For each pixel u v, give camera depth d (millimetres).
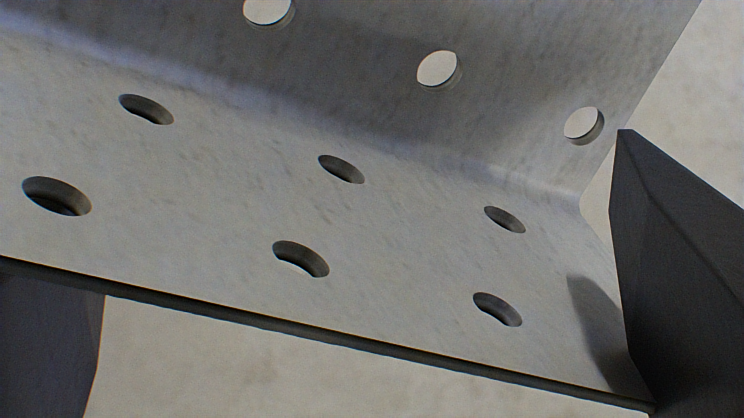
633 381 118
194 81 125
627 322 123
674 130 243
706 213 110
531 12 137
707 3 252
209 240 100
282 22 128
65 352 108
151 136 111
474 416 224
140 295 90
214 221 103
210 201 106
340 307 101
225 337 229
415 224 124
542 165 148
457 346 106
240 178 113
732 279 99
